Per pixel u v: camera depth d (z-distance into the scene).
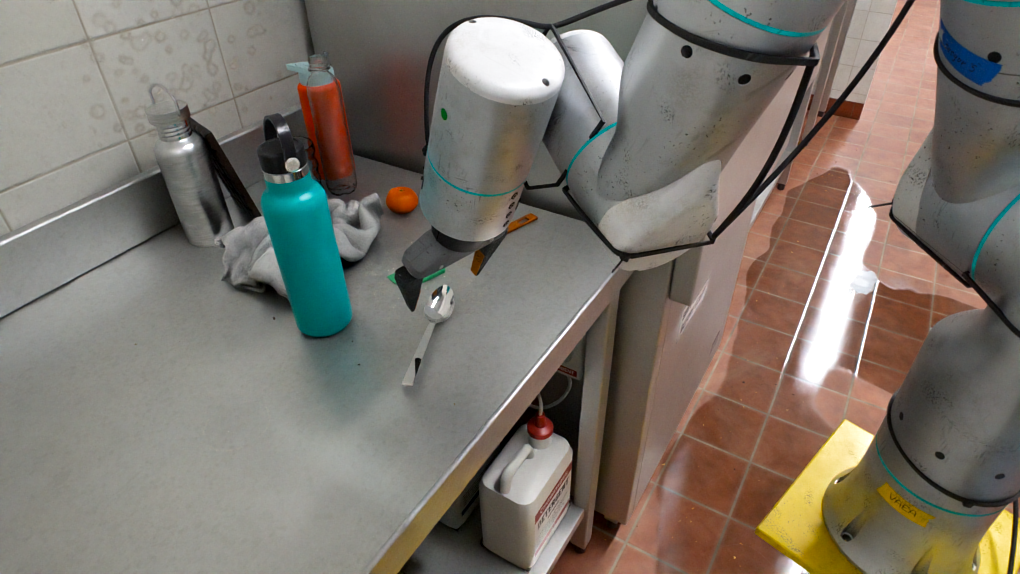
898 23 0.456
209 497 0.605
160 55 0.935
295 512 0.592
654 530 1.545
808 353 2.044
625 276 0.946
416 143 1.146
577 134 0.512
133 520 0.585
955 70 0.401
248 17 1.043
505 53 0.478
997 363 0.458
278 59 1.121
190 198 0.912
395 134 1.162
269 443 0.658
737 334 2.125
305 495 0.607
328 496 0.606
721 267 1.460
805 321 2.173
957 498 0.531
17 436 0.666
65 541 0.566
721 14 0.350
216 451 0.650
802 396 1.893
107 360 0.763
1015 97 0.379
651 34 0.397
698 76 0.382
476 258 0.773
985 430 0.488
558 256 0.931
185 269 0.918
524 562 1.239
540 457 1.201
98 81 0.871
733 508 1.590
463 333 0.796
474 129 0.493
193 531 0.576
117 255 0.947
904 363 1.998
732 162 0.940
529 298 0.851
